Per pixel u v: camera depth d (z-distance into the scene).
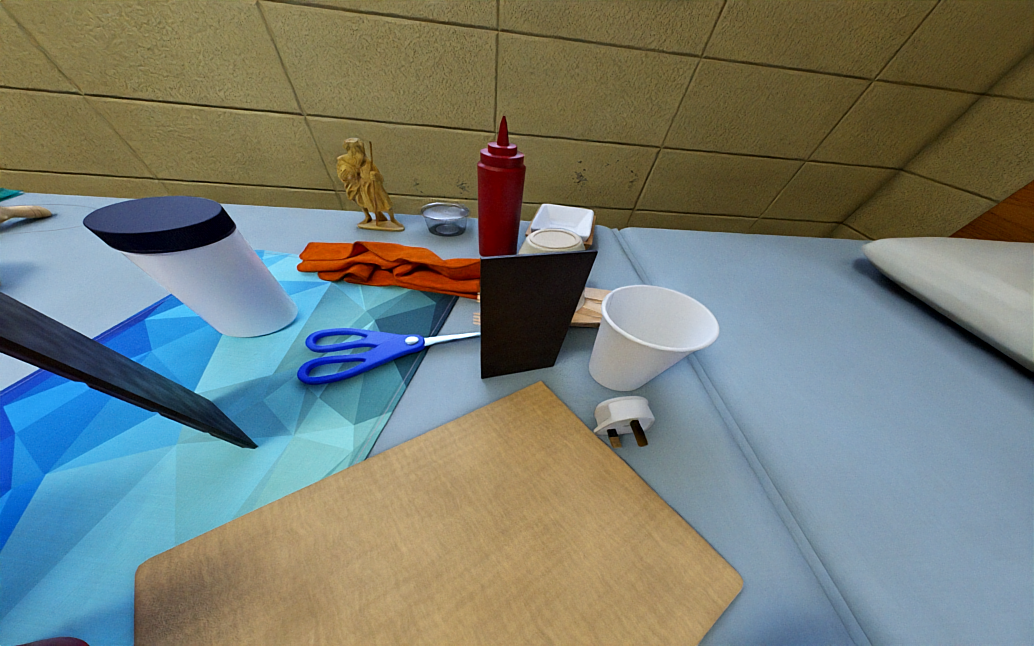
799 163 0.877
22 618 0.165
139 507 0.205
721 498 0.247
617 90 0.707
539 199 0.920
